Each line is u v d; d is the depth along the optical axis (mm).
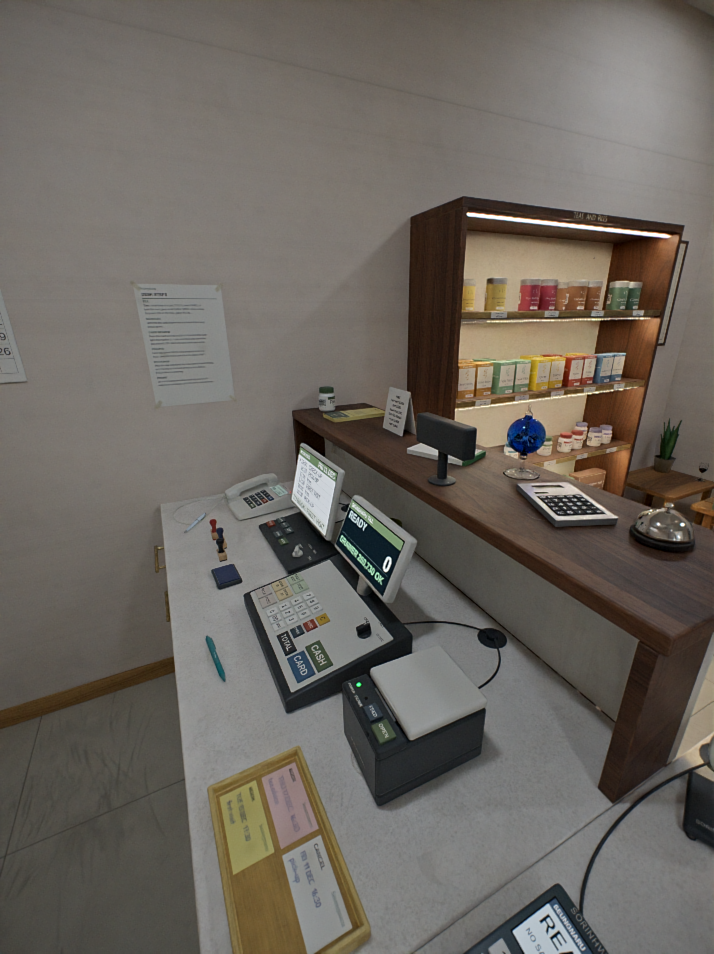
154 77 1165
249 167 1329
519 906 474
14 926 1033
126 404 1387
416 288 1645
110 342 1314
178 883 1108
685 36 1895
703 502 2293
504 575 869
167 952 987
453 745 591
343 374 1689
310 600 903
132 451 1440
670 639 462
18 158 1100
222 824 550
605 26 1709
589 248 2026
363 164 1473
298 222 1440
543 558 614
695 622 482
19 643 1476
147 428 1437
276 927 456
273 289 1473
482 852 522
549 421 2287
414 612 949
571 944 396
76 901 1076
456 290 1441
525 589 821
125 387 1370
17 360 1225
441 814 563
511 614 871
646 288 1985
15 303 1187
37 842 1201
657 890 485
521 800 578
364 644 775
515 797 581
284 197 1398
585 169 1886
